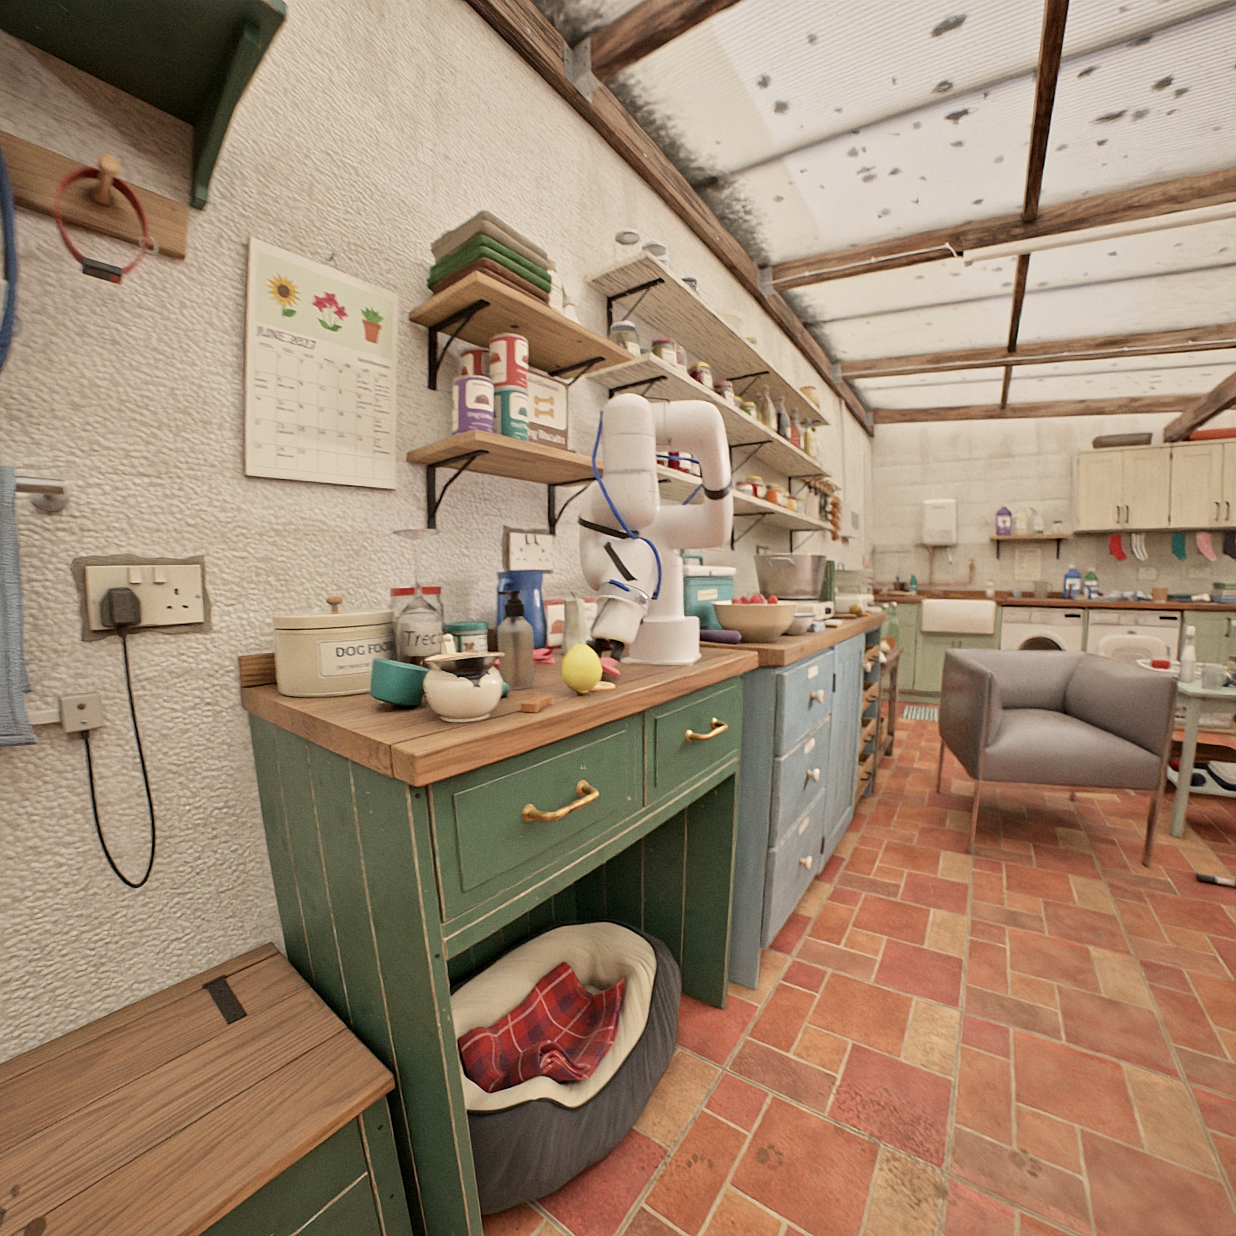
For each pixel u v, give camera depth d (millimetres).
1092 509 3600
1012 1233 664
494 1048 938
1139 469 3381
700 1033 1140
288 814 720
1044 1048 987
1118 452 3446
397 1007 584
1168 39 999
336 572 908
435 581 1085
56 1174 412
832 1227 706
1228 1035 941
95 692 609
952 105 1292
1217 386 2590
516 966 1120
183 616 699
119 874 629
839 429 3809
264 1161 450
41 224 528
